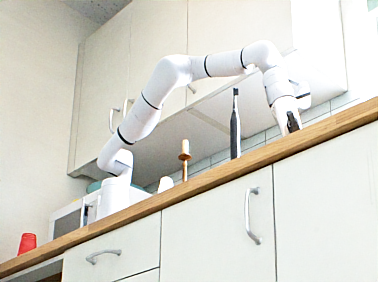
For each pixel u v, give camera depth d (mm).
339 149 1158
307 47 1760
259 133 2170
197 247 1383
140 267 1519
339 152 1156
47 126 2444
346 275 1078
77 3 2675
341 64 1936
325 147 1184
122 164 1872
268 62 1480
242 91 1911
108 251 1579
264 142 2141
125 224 1620
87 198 2109
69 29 2659
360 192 1099
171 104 2053
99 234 1691
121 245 1602
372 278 1039
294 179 1221
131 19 2399
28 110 2387
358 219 1088
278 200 1239
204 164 2350
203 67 1617
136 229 1571
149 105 1686
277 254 1205
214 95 1930
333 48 1913
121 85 2324
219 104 1981
